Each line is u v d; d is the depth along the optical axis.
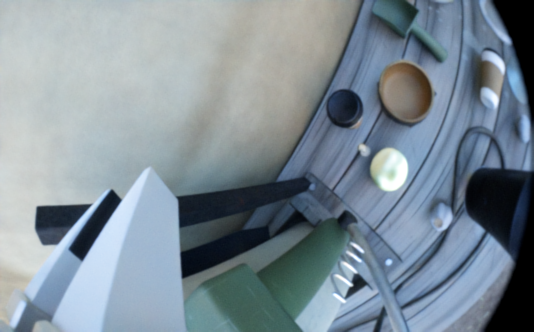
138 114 0.185
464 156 0.111
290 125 0.364
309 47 0.256
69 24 0.094
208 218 0.195
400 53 0.201
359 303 0.247
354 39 0.277
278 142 0.377
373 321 0.194
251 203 0.234
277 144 0.379
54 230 0.093
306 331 0.127
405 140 0.221
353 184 0.308
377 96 0.261
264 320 0.082
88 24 0.104
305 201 0.330
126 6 0.113
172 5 0.132
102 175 0.200
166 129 0.217
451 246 0.111
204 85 0.208
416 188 0.200
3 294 0.157
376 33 0.233
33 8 0.063
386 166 0.232
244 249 0.306
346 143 0.321
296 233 0.293
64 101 0.130
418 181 0.198
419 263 0.165
